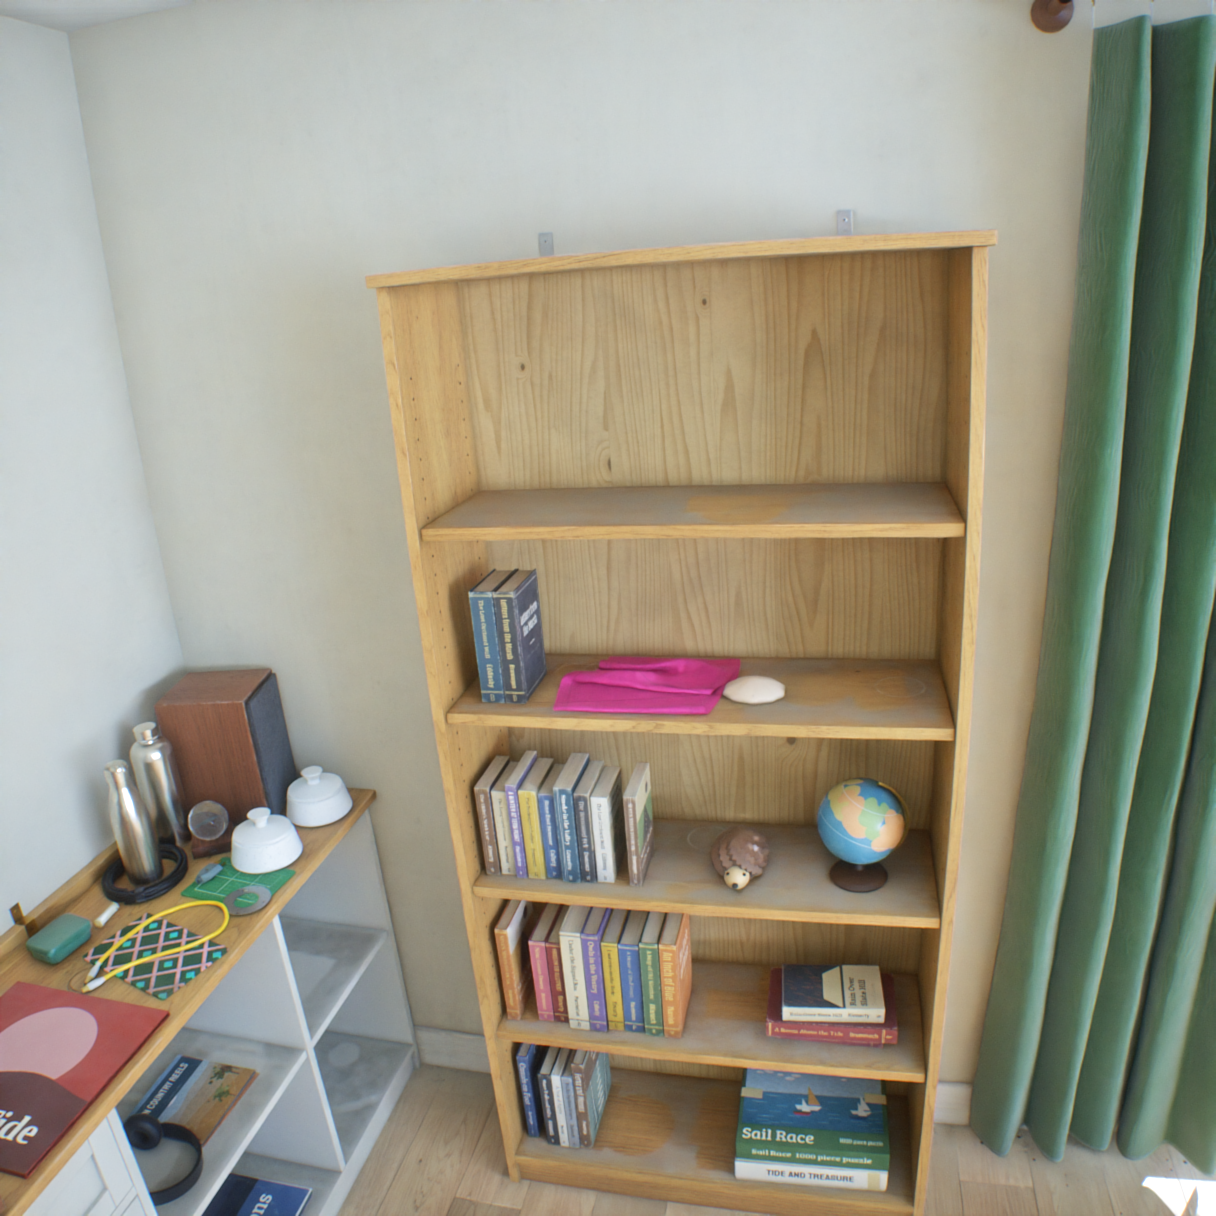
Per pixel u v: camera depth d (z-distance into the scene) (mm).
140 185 1740
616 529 1429
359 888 2124
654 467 1670
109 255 1802
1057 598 1490
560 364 1649
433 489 1555
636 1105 2031
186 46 1632
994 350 1499
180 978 1478
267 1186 1843
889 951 1877
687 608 1740
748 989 1883
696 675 1654
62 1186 1168
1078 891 1673
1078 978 1686
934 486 1533
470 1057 2252
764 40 1427
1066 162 1384
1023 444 1535
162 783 1818
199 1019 1838
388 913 2145
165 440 1907
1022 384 1505
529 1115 1945
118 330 1851
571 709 1570
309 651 1988
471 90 1552
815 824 1821
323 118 1622
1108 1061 1768
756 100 1459
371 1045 2256
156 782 1811
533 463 1718
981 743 1717
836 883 1628
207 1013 1826
